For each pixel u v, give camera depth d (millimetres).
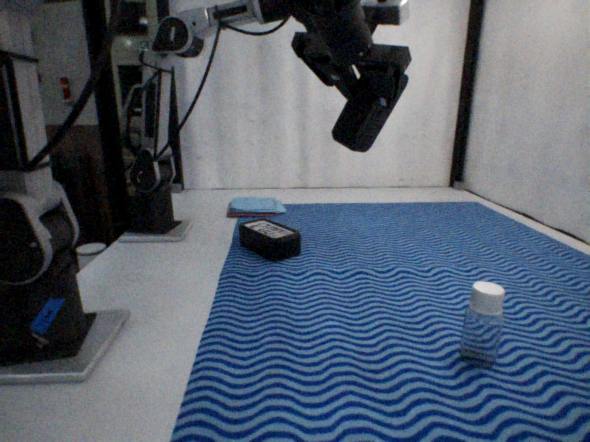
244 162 1292
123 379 394
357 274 634
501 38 1093
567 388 381
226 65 1199
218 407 357
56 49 2889
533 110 962
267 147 1286
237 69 1207
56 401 364
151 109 755
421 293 576
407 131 1302
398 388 381
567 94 848
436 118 1291
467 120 1261
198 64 1197
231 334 472
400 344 452
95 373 403
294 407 357
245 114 1250
